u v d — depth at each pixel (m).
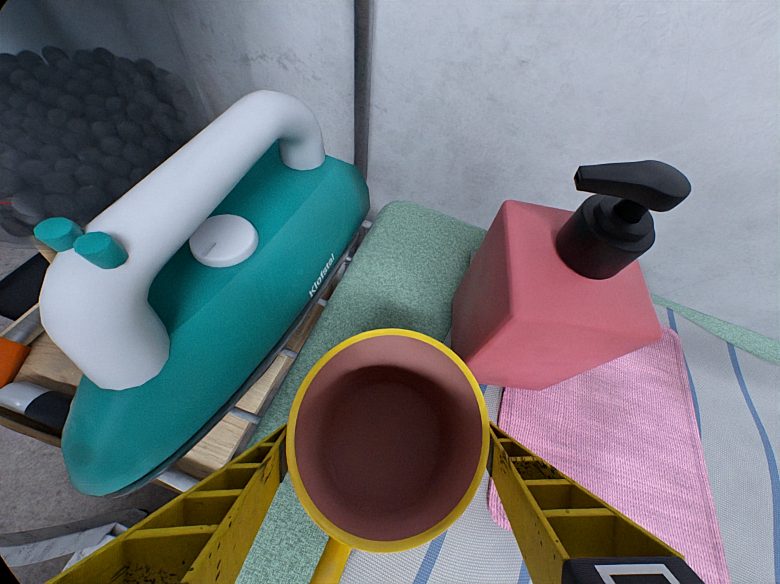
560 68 0.307
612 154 0.356
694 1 0.248
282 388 0.228
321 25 0.344
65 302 0.129
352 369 0.179
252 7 0.353
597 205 0.136
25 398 0.514
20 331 0.567
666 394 0.274
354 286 0.278
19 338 0.565
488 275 0.186
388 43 0.337
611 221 0.129
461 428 0.167
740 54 0.263
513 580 0.195
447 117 0.383
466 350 0.209
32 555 0.530
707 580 0.211
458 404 0.169
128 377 0.161
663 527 0.222
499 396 0.251
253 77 0.424
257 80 0.425
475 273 0.217
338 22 0.337
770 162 0.317
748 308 0.473
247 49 0.395
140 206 0.143
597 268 0.141
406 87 0.369
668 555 0.084
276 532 0.187
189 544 0.085
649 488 0.233
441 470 0.184
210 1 0.364
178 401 0.184
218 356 0.197
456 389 0.165
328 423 0.197
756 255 0.401
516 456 0.132
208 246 0.201
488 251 0.194
